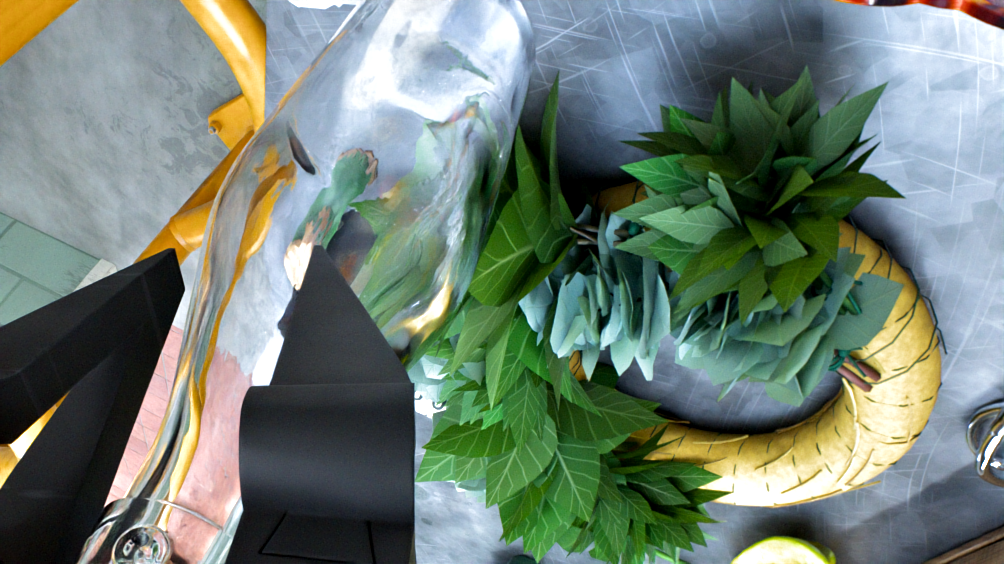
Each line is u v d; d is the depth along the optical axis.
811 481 0.431
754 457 0.466
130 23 1.740
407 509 0.082
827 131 0.258
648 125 0.369
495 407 0.471
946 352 0.336
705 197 0.309
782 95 0.264
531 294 0.381
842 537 0.517
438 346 0.456
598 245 0.361
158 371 3.252
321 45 0.442
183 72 1.786
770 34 0.300
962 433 0.392
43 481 0.141
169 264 0.157
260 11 1.527
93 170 2.316
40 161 2.429
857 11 0.272
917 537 0.473
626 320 0.356
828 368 0.345
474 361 0.452
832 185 0.262
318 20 0.428
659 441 0.509
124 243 2.567
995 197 0.291
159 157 2.099
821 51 0.293
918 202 0.315
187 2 1.097
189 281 2.543
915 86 0.280
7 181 2.643
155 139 2.045
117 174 2.268
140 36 1.759
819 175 0.279
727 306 0.321
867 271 0.323
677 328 0.365
